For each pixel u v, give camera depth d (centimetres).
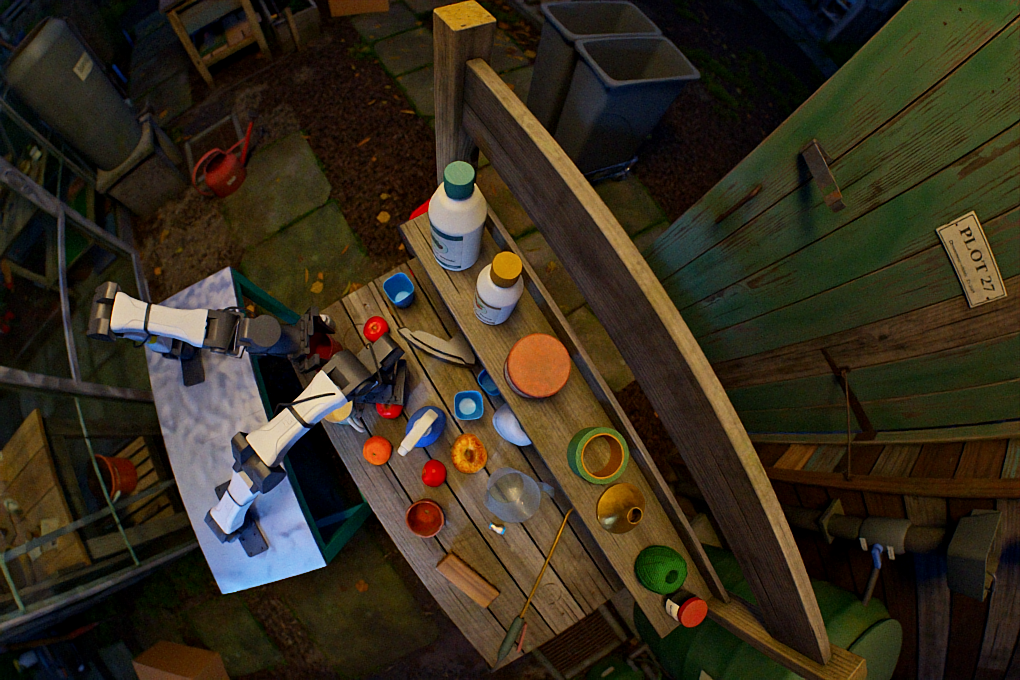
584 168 175.9
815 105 50.1
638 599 57.1
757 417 132.8
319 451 159.4
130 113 117.5
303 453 158.1
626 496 57.9
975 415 46.0
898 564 59.9
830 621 56.2
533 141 36.3
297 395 163.0
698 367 33.4
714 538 141.9
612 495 58.6
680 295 127.7
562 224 40.9
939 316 48.8
